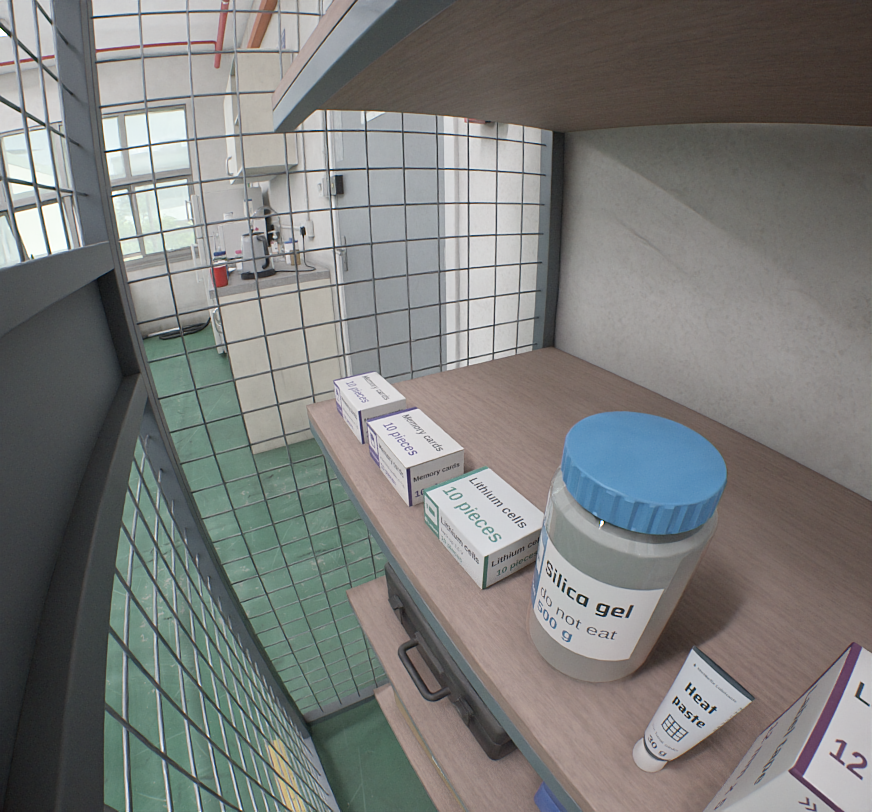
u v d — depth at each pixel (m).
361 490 0.411
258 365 2.005
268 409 2.120
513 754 0.482
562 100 0.400
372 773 0.843
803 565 0.284
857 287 0.325
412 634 0.635
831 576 0.267
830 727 0.102
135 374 0.412
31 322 0.200
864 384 0.339
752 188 0.397
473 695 0.465
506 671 0.239
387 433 0.421
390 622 0.697
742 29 0.166
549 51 0.255
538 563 0.235
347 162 1.497
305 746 0.780
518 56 0.271
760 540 0.318
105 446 0.277
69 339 0.263
